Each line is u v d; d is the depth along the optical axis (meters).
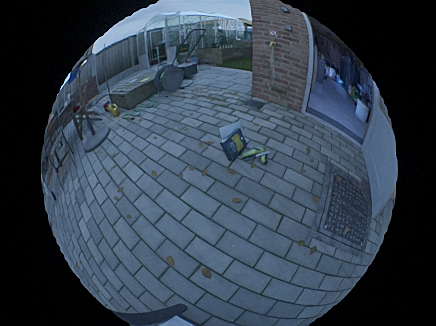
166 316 0.251
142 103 1.815
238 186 0.930
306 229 0.719
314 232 0.698
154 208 0.849
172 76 1.717
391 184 0.349
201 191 0.921
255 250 0.683
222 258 0.666
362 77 1.539
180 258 0.665
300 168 0.998
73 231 0.648
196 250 0.695
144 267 0.614
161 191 0.929
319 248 0.630
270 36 1.020
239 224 0.781
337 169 0.972
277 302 0.468
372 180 0.774
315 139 1.203
